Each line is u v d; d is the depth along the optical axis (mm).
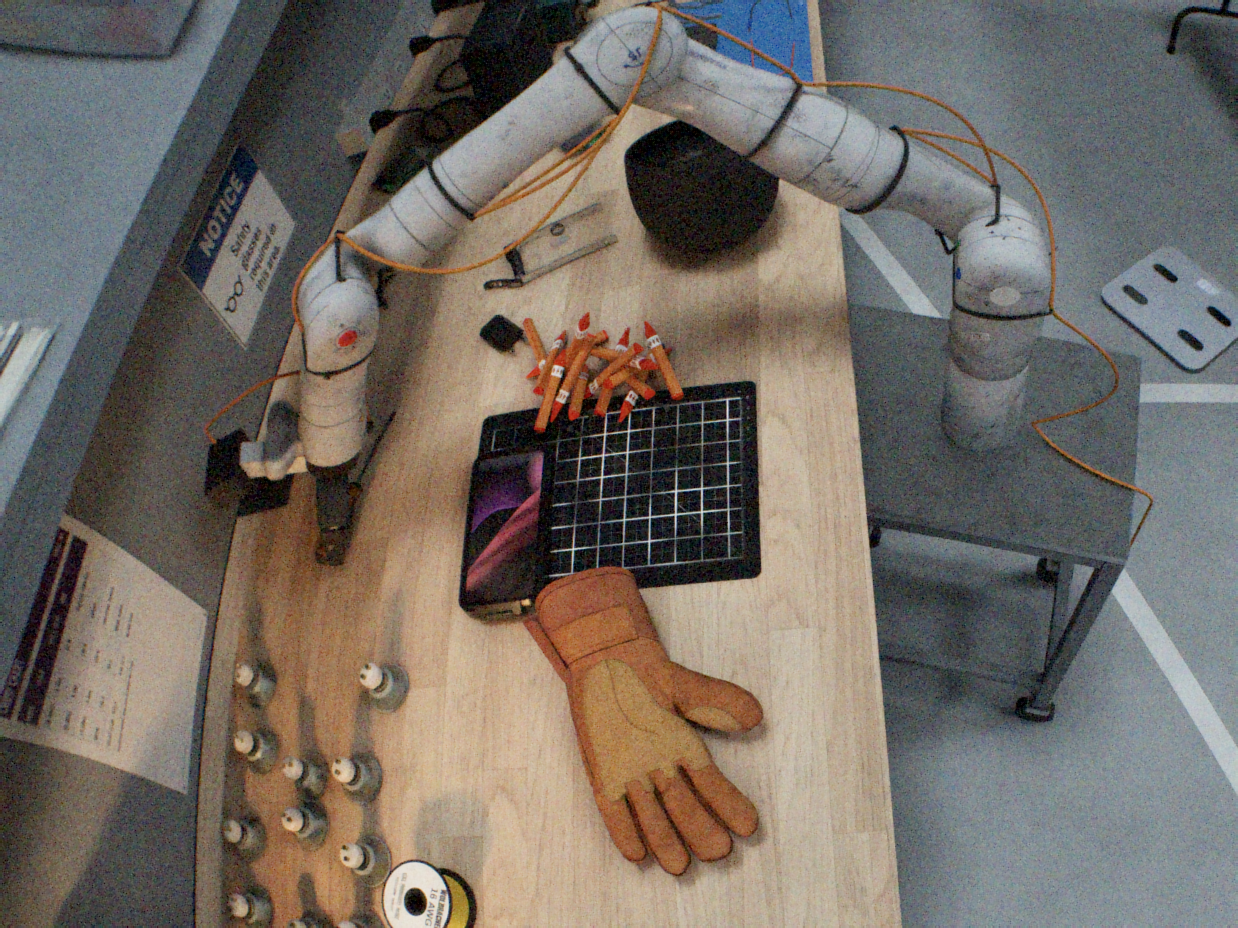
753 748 806
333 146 975
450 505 899
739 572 860
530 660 838
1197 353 1945
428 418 939
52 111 460
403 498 905
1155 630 1748
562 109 577
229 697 833
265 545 895
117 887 598
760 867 771
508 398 942
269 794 796
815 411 921
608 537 876
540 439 918
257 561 889
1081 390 1128
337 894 762
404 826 786
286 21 838
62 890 543
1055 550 1067
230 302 793
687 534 875
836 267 988
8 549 345
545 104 569
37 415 364
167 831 682
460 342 975
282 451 707
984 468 1091
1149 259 2047
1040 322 882
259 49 525
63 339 384
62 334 386
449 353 971
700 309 973
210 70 479
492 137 575
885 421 1116
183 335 715
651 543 873
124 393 634
